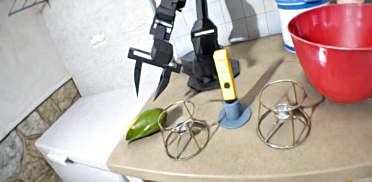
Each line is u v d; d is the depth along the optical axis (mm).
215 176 325
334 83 271
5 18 957
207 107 518
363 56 201
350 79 239
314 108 342
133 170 427
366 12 306
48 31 1305
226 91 407
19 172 934
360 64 211
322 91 320
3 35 946
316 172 238
